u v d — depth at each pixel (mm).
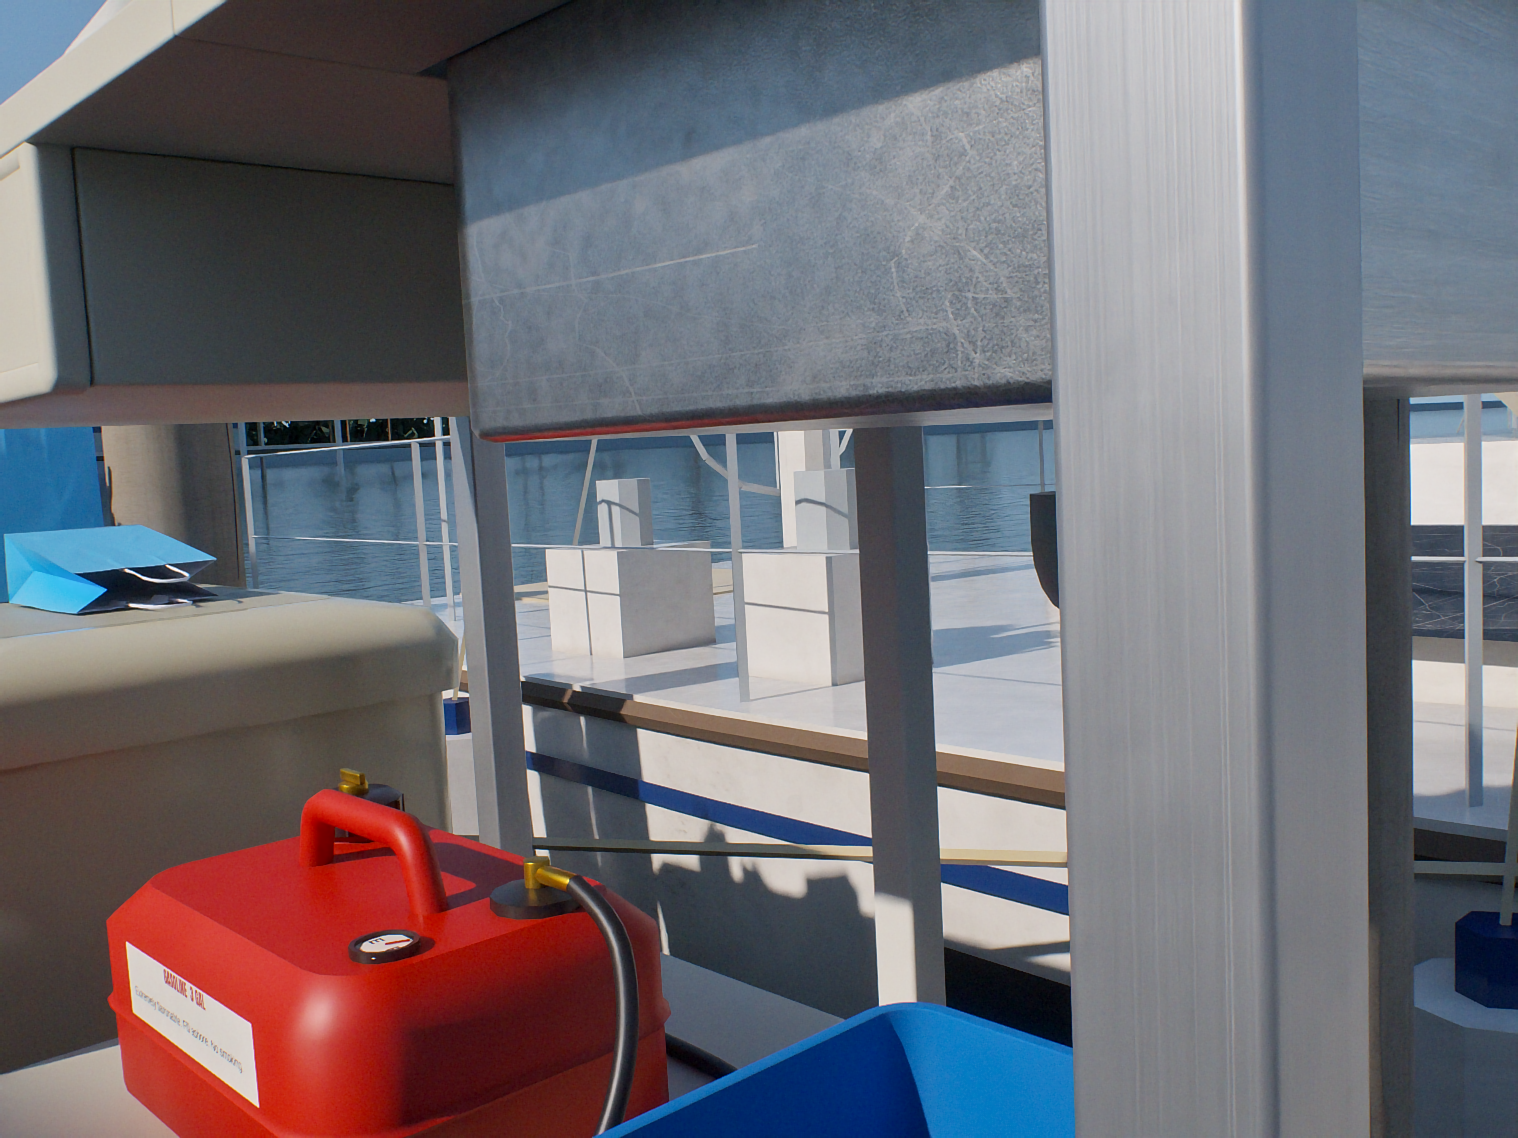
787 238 380
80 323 593
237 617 1337
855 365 367
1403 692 952
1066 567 231
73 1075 1008
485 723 1309
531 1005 784
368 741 1379
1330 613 221
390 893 886
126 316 605
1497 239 372
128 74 490
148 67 483
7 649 1189
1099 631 227
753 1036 1018
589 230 445
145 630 1273
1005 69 323
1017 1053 717
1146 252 214
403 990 745
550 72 452
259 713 1285
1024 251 324
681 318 416
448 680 1423
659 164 417
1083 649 230
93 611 1432
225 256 634
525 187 469
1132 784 225
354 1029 723
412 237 699
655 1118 651
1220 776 214
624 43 423
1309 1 210
